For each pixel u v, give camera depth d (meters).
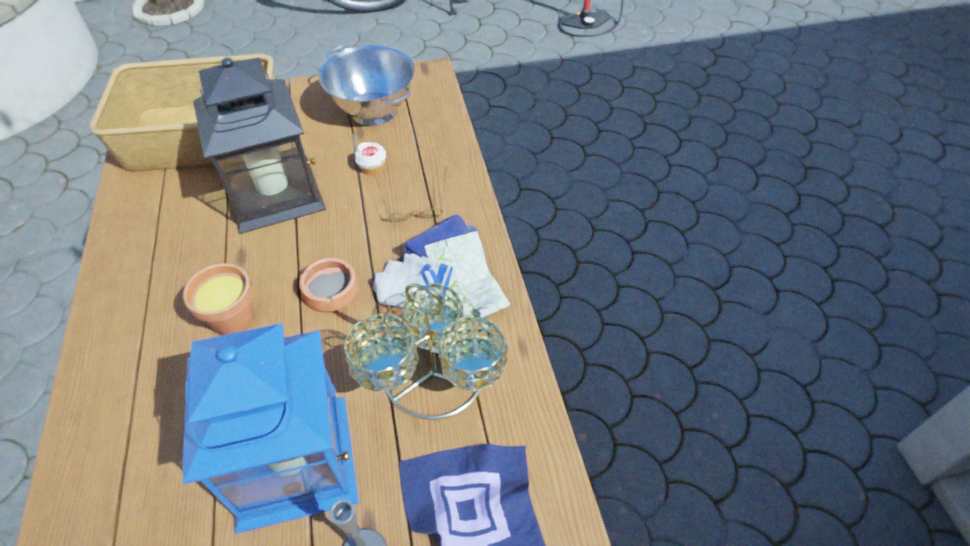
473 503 0.943
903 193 2.401
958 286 2.124
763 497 1.695
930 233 2.273
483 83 2.872
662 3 3.287
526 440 1.009
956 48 2.998
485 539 0.914
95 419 1.041
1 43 2.491
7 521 1.680
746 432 1.811
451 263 1.195
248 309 1.118
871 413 1.842
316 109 1.548
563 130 2.658
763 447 1.782
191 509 0.947
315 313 1.168
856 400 1.868
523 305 1.173
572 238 2.280
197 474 0.765
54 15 2.694
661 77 2.883
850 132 2.627
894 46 3.014
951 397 1.871
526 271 2.186
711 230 2.295
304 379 0.825
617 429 1.821
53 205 2.418
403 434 1.017
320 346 0.880
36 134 2.685
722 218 2.332
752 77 2.874
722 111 2.723
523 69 2.936
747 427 1.821
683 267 2.190
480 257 1.214
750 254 2.223
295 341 0.855
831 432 1.807
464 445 1.005
